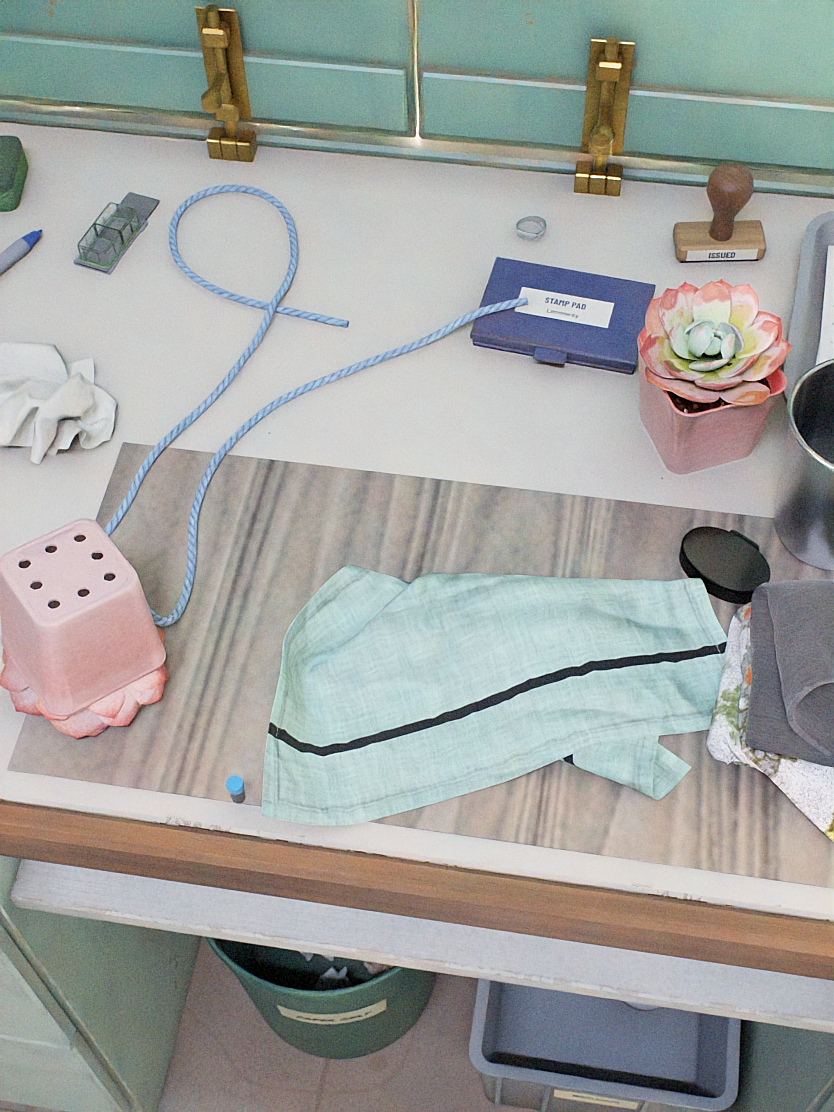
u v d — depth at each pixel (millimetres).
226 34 955
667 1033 1566
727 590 806
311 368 922
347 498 862
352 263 974
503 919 735
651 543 839
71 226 1000
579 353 906
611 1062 1550
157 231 996
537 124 987
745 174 917
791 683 716
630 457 876
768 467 870
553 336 914
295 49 979
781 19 902
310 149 1035
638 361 919
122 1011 1353
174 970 1533
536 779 756
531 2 920
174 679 794
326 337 937
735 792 749
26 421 882
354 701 781
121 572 728
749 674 756
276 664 798
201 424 898
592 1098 1430
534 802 749
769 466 870
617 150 993
